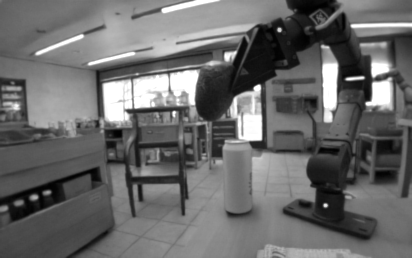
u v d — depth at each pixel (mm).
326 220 366
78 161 1431
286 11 2990
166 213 1986
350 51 399
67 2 2284
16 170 990
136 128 2210
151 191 2585
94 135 1574
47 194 1160
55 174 1244
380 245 281
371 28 3399
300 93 4542
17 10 2197
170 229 1690
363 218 355
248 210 451
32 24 2666
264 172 3174
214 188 2624
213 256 313
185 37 4119
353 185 2317
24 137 1213
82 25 3030
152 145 2261
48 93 4825
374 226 322
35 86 4472
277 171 3178
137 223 1788
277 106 4610
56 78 5033
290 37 285
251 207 460
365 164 2490
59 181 1353
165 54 5297
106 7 2585
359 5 2592
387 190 2031
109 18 2933
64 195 1312
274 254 271
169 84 5636
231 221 423
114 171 3545
